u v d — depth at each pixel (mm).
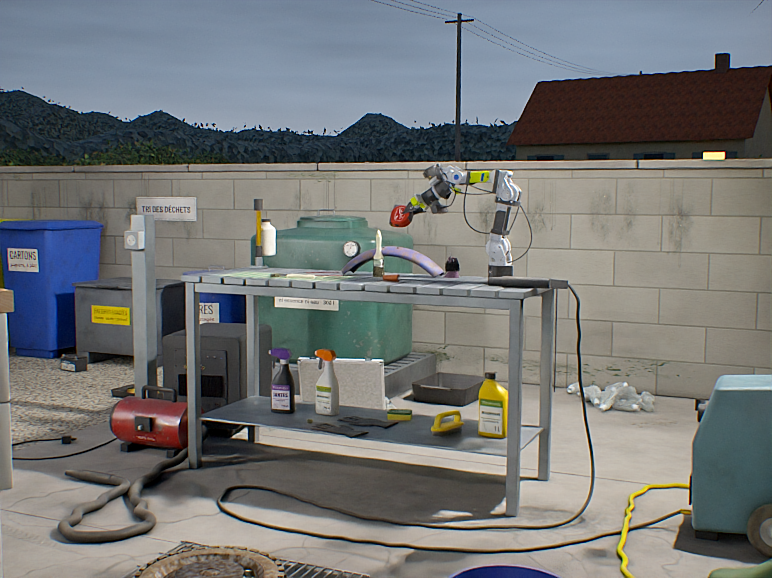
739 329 4905
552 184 5238
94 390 5169
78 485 3478
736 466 2867
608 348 5195
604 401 4719
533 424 4450
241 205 6086
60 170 6662
